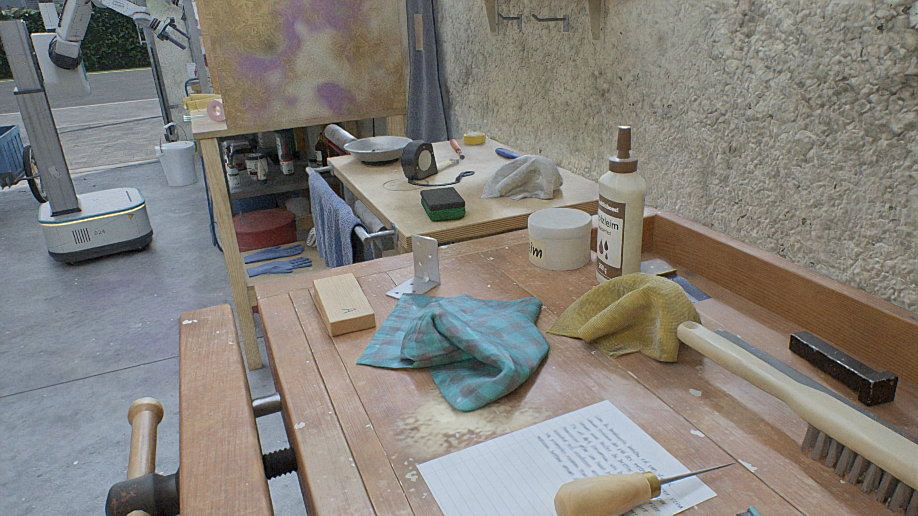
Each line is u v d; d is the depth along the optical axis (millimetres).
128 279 3036
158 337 2481
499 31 1398
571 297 732
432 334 595
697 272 910
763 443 486
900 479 408
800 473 455
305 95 1967
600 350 624
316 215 1320
